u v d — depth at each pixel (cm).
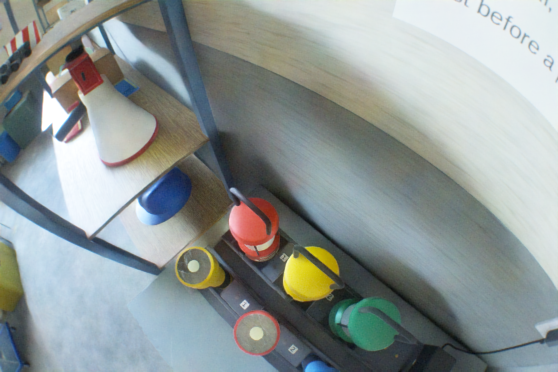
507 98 10.4
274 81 29.6
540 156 10.0
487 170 15.4
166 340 38.1
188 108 65.5
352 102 23.1
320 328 38.2
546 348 11.6
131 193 44.9
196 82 39.9
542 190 10.9
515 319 18.9
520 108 9.9
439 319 38.6
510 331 20.7
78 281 116.2
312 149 34.5
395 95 18.6
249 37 26.5
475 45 9.9
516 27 6.2
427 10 10.8
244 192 83.6
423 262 31.4
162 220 79.7
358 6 14.7
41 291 105.8
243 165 63.5
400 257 35.8
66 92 56.1
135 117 47.7
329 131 28.9
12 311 85.0
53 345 84.5
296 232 51.8
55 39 17.2
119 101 43.0
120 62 83.5
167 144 52.3
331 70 22.0
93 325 101.5
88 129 57.9
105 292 114.9
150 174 47.5
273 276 43.9
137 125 48.3
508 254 17.0
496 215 16.7
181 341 38.3
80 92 35.7
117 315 107.9
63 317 99.5
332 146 30.6
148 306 41.8
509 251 16.7
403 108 18.9
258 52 27.6
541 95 7.4
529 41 6.0
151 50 55.0
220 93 43.5
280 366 35.5
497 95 11.0
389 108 20.1
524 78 8.1
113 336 100.0
